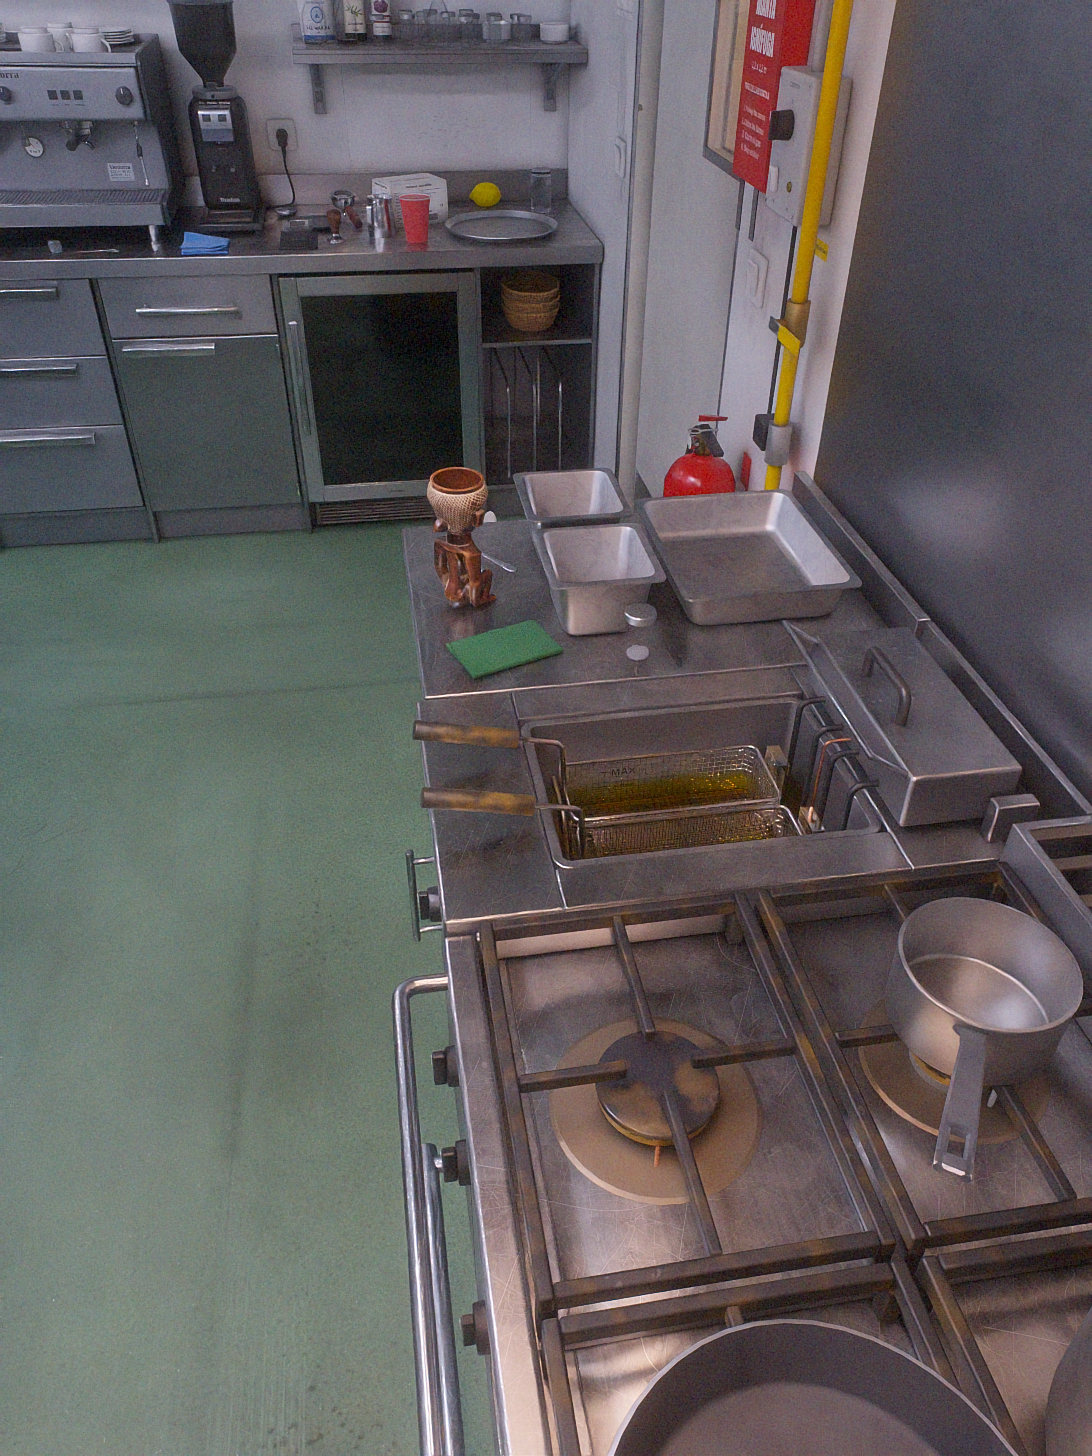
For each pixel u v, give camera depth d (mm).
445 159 3689
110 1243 1785
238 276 3213
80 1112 1972
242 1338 1670
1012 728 1321
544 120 3671
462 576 1596
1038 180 1231
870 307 1649
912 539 1584
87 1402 1602
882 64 1558
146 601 3381
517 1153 909
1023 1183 964
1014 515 1329
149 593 3420
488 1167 931
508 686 1469
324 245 3270
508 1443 769
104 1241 1787
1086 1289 894
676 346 2862
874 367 1653
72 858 2484
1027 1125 936
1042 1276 901
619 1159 974
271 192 3639
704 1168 968
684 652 1540
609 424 3478
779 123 1720
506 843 1225
